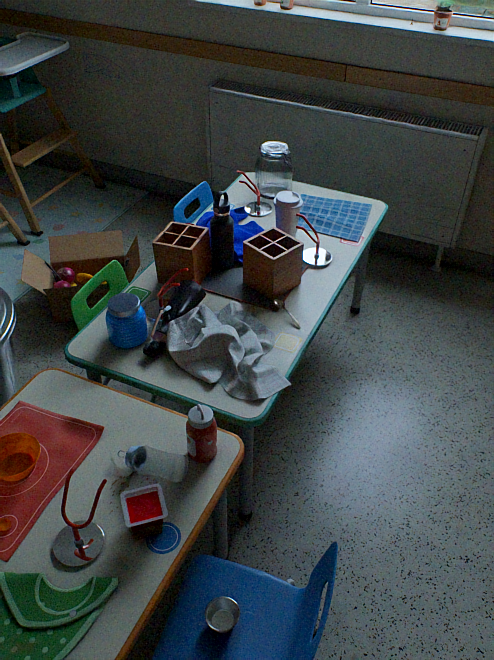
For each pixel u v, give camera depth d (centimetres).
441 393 228.3
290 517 188.7
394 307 265.8
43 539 127.3
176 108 303.0
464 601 170.0
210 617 136.5
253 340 169.4
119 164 339.3
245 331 173.4
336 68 257.3
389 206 271.9
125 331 166.0
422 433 214.0
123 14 285.5
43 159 360.2
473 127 247.1
